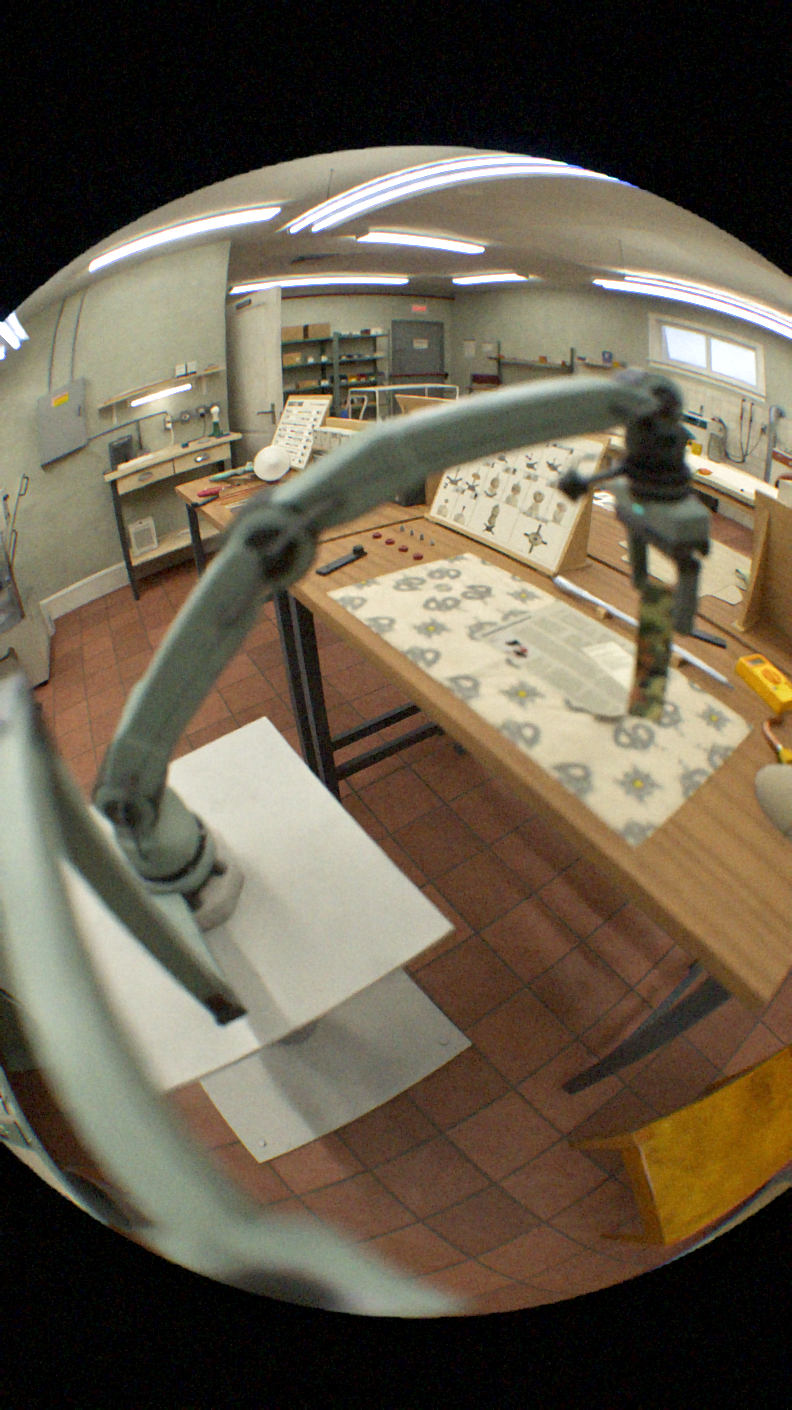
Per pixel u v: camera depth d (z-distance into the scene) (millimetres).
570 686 731
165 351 2192
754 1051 927
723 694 726
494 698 712
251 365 2618
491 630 841
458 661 777
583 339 4714
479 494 1123
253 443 3068
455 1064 1049
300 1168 797
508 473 1053
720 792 576
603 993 1171
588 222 1405
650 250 1613
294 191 938
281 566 363
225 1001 443
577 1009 1144
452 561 1053
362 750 1864
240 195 743
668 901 469
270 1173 771
